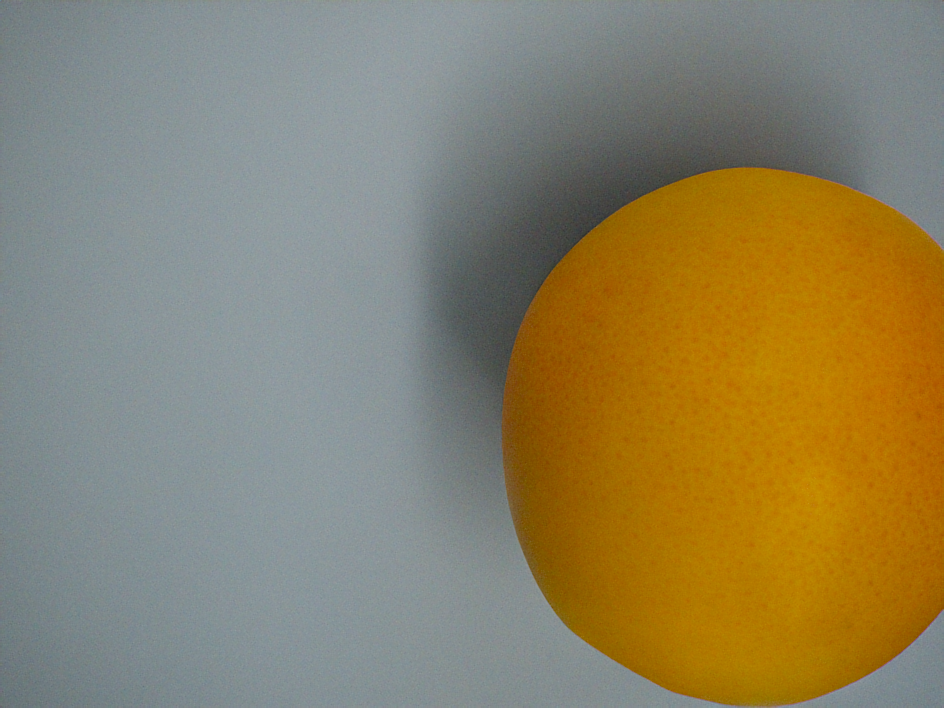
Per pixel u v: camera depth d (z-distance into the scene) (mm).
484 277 232
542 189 226
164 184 217
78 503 243
